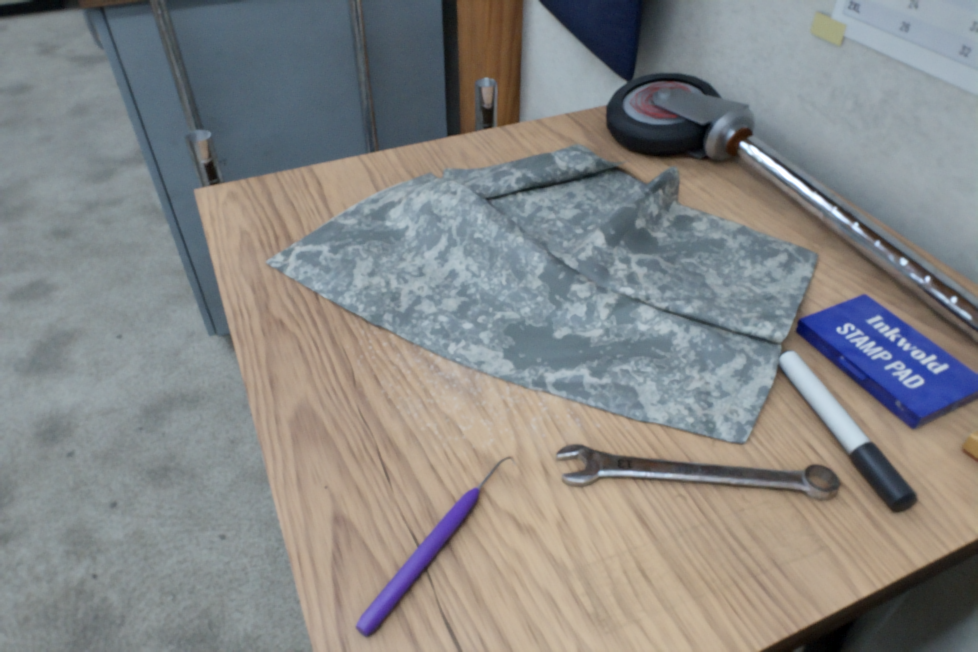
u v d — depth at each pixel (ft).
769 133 2.575
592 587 1.277
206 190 2.287
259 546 4.391
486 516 1.387
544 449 1.509
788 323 1.729
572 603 1.255
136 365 5.565
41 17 11.456
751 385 1.635
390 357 1.717
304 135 4.749
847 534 1.358
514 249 1.846
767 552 1.330
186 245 4.891
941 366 1.631
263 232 2.111
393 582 1.248
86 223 7.042
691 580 1.288
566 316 1.806
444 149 2.493
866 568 1.306
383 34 4.545
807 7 2.274
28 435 5.042
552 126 2.625
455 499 1.416
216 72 4.272
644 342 1.740
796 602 1.257
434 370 1.684
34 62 10.076
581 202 2.222
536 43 4.024
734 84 2.670
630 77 2.887
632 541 1.346
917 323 1.811
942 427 1.556
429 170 2.384
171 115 4.319
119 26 3.914
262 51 4.306
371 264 1.974
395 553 1.327
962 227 1.999
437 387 1.643
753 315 1.764
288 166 4.839
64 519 4.532
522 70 4.282
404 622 1.229
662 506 1.404
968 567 2.298
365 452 1.503
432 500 1.414
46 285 6.310
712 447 1.514
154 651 3.911
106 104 9.060
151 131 4.328
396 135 5.031
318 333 1.780
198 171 2.365
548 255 1.815
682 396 1.612
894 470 1.402
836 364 1.689
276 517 4.545
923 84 1.989
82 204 7.302
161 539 4.426
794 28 2.344
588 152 2.437
